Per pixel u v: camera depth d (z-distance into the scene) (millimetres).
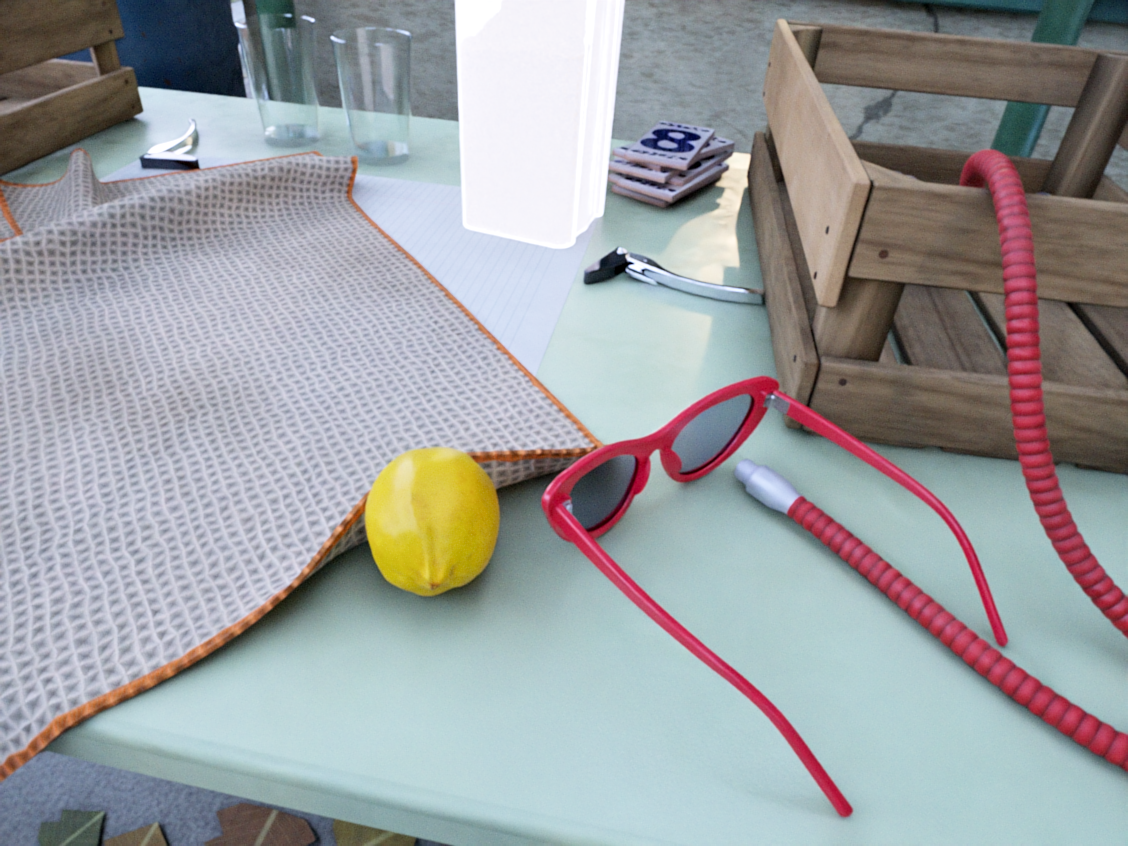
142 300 494
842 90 1311
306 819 966
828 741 277
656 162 658
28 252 484
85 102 718
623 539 352
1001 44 637
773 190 586
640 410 432
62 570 317
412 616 311
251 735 267
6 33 625
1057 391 384
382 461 382
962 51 644
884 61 656
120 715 270
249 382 429
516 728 275
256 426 399
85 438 384
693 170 687
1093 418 389
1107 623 328
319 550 308
